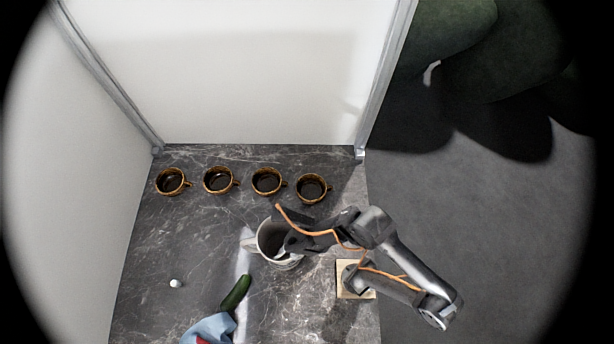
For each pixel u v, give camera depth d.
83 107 0.774
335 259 0.984
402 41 0.690
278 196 1.108
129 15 0.663
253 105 0.998
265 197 1.107
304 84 0.898
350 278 0.807
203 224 1.056
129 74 0.857
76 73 0.732
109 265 0.896
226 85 0.908
